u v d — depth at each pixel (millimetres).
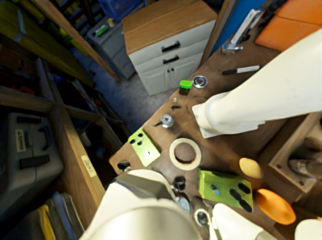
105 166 693
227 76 314
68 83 1024
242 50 327
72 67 1335
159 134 318
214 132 243
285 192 199
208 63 348
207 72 338
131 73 1465
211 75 331
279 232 185
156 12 700
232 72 300
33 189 290
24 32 849
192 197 243
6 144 282
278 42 276
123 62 1220
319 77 58
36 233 210
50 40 1607
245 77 297
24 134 328
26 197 293
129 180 67
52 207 268
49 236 222
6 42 629
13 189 230
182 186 249
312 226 72
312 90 63
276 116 103
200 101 314
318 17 199
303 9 206
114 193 63
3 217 276
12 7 1326
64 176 345
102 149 702
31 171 271
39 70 696
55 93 574
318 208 179
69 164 355
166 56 748
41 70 685
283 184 204
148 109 1320
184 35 607
